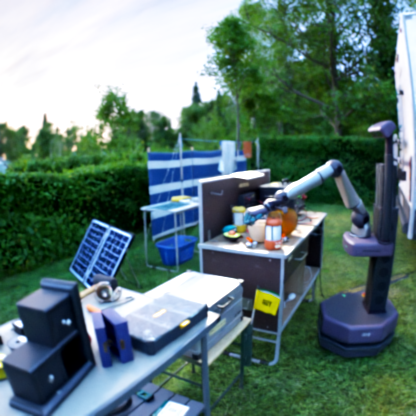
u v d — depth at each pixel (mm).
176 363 1783
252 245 1614
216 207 1851
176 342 836
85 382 639
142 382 670
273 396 1433
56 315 616
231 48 7190
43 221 3357
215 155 5767
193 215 5216
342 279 2910
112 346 789
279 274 1534
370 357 1646
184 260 3615
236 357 1821
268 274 1565
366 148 6145
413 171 2614
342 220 5346
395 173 1597
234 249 1622
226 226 1850
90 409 548
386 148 1504
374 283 1708
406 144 3319
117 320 728
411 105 2513
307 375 1579
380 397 1270
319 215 2353
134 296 1138
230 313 1346
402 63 2921
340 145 6441
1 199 2865
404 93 3124
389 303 1817
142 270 3409
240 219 1921
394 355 1594
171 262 3500
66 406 546
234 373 1667
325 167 1631
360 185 6425
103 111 15481
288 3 10815
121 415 990
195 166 5184
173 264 3507
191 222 5183
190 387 1558
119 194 4390
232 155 5544
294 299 1955
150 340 767
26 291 2709
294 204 2203
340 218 5565
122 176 4377
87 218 3947
